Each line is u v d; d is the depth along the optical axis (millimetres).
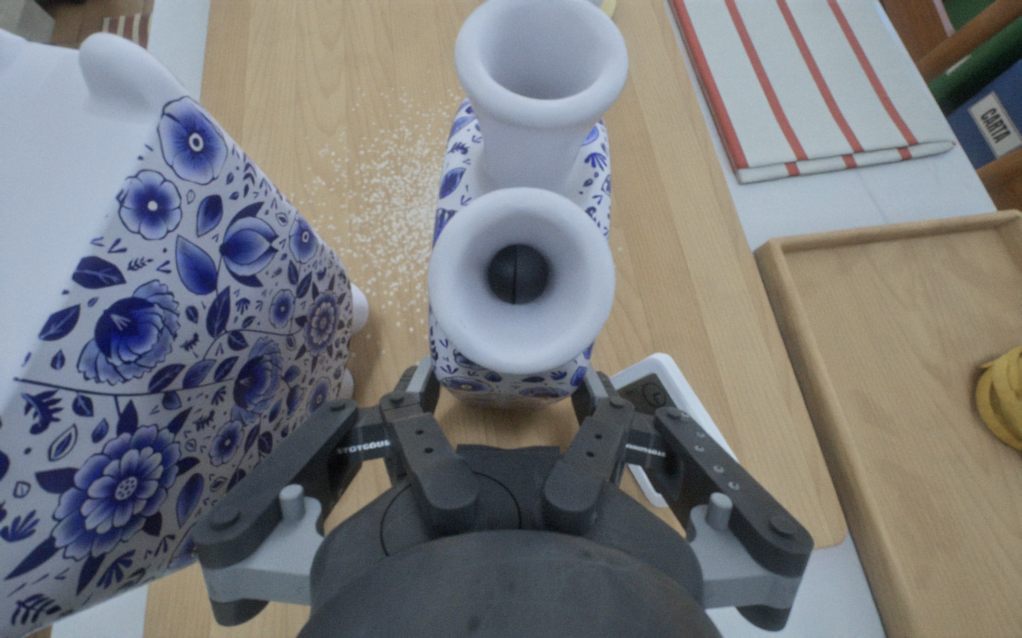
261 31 374
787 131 380
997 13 427
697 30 413
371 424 130
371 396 279
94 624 248
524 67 110
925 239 351
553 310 101
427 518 85
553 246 96
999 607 267
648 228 329
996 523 283
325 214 320
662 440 131
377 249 313
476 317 93
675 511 122
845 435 278
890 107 395
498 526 88
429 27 384
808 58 410
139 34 1346
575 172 131
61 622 248
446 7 393
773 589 87
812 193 368
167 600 239
